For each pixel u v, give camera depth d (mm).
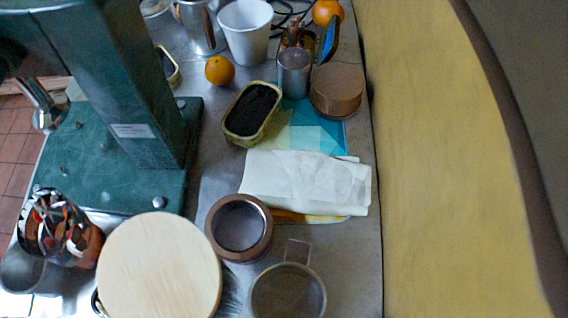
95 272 382
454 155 221
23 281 344
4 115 1582
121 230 239
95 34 218
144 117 323
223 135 483
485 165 174
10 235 1210
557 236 104
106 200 411
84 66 251
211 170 456
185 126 432
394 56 373
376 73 466
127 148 383
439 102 248
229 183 446
